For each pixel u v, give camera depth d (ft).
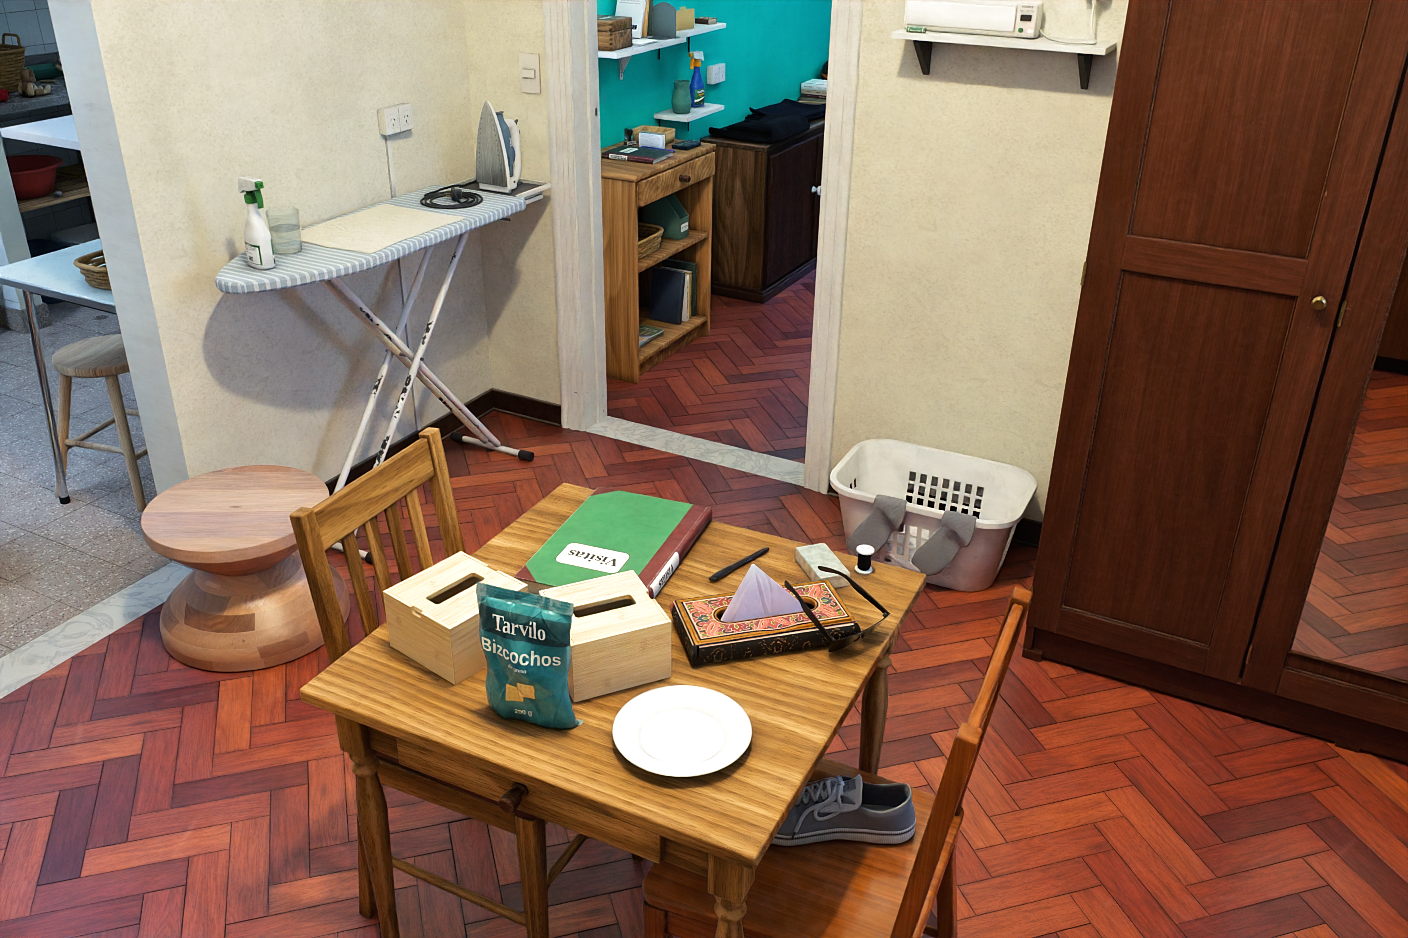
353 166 11.452
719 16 17.137
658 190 14.301
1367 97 7.194
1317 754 8.968
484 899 6.894
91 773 8.646
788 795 5.051
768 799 5.028
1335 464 8.127
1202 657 9.160
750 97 18.596
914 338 11.391
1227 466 8.512
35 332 11.372
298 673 9.719
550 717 5.376
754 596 5.963
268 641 9.711
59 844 8.029
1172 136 7.821
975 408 11.380
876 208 11.050
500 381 14.156
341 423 12.112
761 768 5.198
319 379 11.695
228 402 10.749
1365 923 7.548
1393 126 7.190
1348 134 7.317
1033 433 11.200
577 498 7.348
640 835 5.128
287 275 9.682
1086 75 9.599
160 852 7.974
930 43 10.169
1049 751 8.966
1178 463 8.673
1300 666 8.847
